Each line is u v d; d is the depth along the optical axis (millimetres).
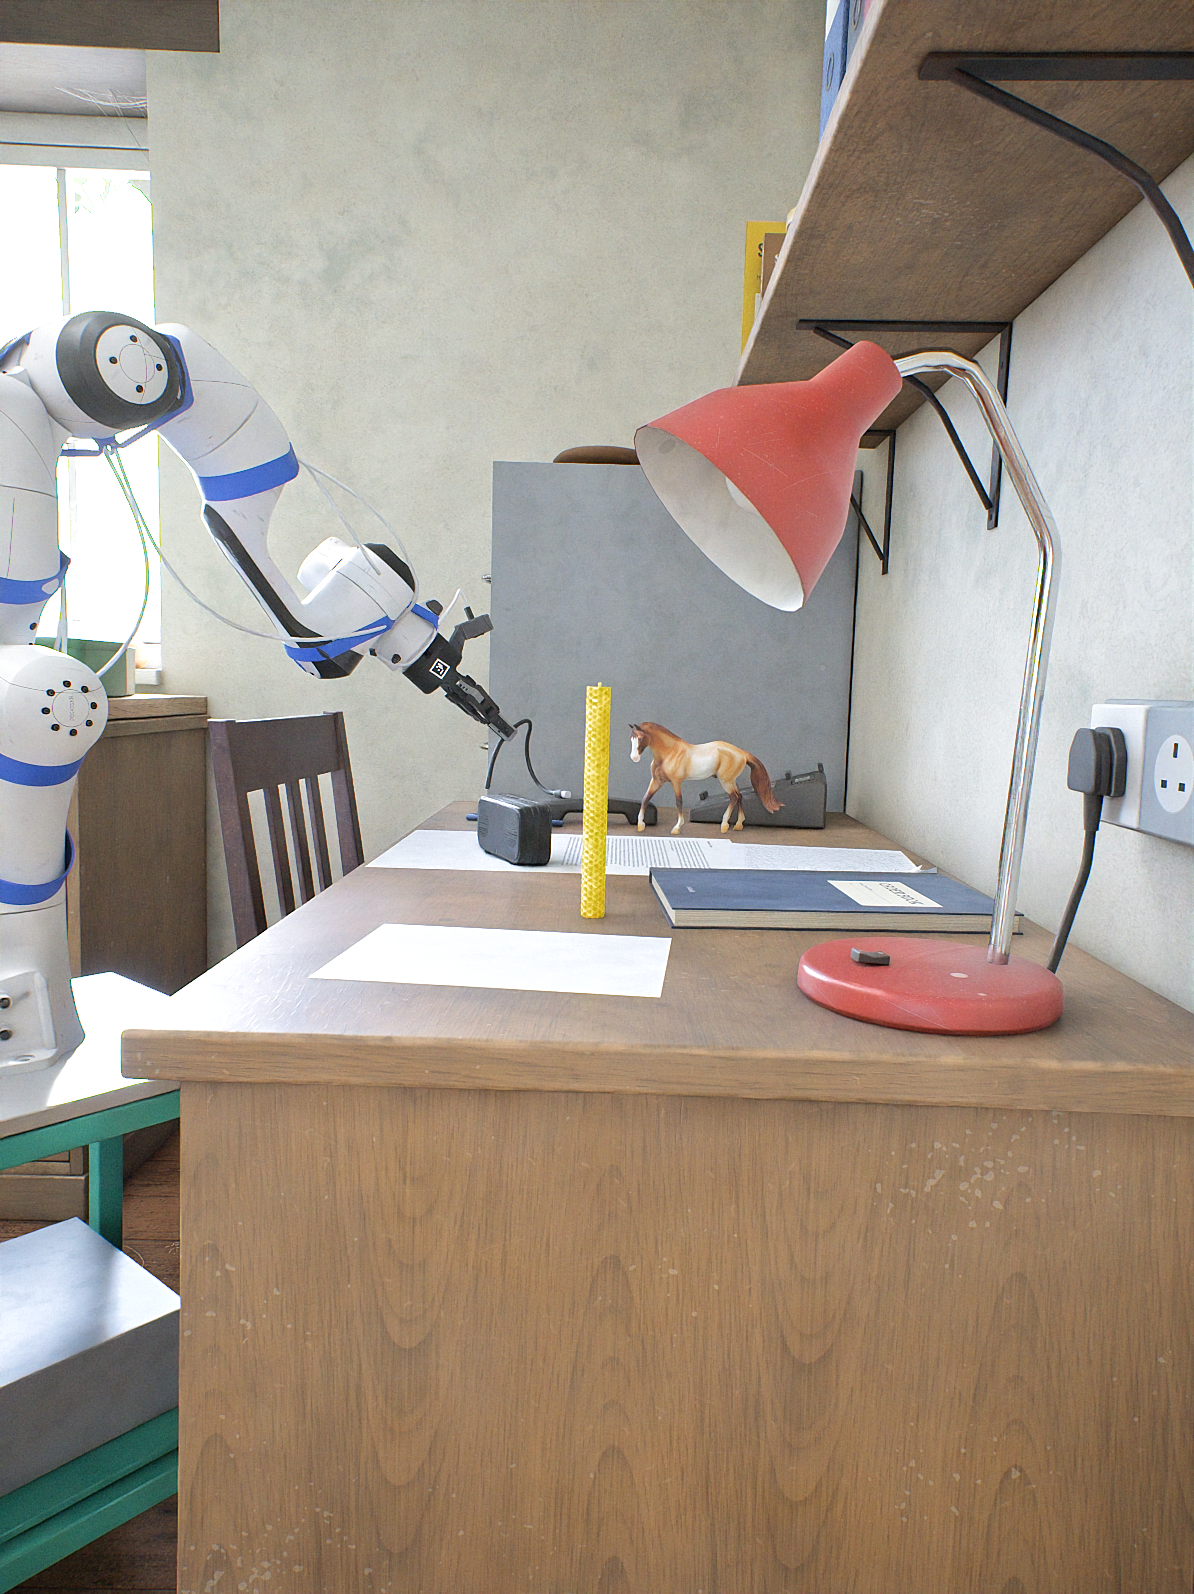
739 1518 671
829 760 1884
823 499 632
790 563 725
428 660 1457
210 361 1136
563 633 1870
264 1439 671
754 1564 674
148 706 2103
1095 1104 617
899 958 740
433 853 1271
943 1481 667
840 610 1859
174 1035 622
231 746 1224
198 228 2302
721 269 2293
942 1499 668
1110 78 695
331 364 2324
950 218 905
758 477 611
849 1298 657
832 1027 662
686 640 1868
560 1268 658
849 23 791
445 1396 667
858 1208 651
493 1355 664
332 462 2344
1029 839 1053
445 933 874
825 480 631
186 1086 650
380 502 2350
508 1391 666
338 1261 659
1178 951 774
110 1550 1216
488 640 2375
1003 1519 668
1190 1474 663
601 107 2266
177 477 2352
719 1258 656
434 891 1047
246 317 2318
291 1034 623
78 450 1110
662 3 2246
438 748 2400
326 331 2318
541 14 2251
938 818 1350
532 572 1861
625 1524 673
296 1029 630
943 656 1350
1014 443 699
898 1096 618
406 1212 656
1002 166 817
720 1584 675
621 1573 676
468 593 2366
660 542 1853
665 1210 653
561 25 2253
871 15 659
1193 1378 658
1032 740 721
